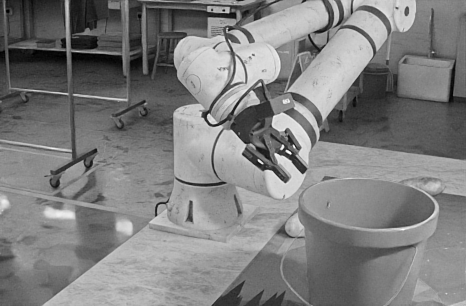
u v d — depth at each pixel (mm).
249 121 1471
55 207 4045
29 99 6396
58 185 4319
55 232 3725
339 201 1446
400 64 6476
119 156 4907
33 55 8422
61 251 3515
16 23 8513
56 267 3348
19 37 8467
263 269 1654
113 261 1684
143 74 7376
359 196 1450
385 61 7021
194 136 1771
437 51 6796
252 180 1661
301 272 1639
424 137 5389
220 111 1487
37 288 3151
